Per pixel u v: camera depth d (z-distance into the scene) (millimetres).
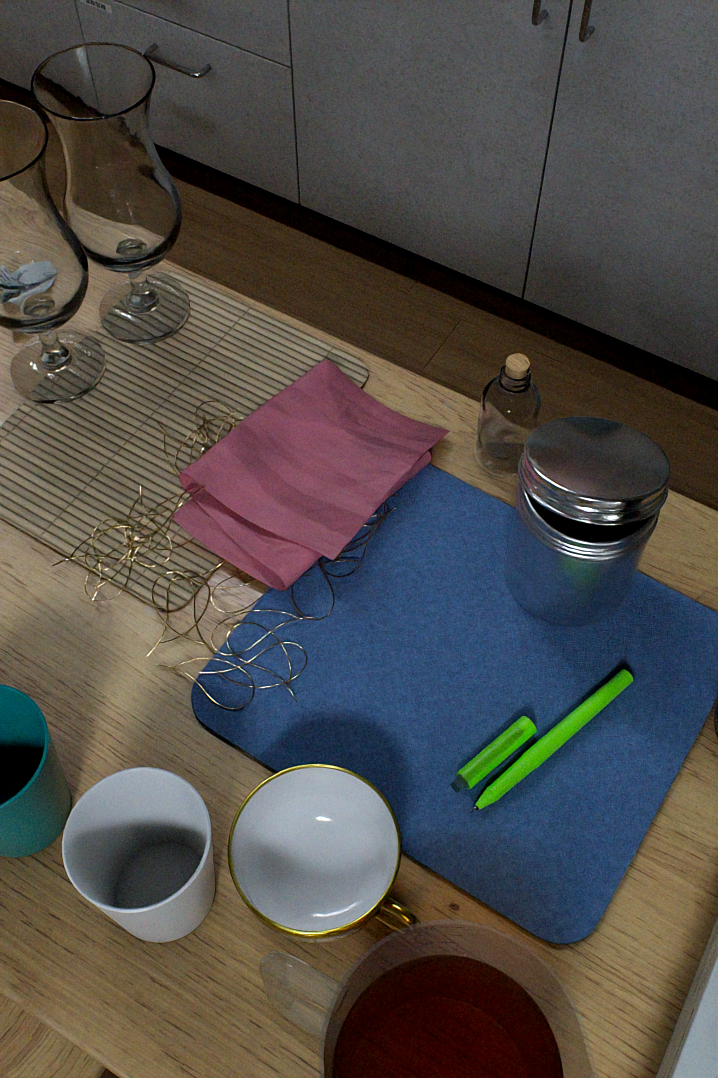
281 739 698
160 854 660
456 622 742
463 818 671
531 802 677
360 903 639
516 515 701
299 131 2062
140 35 2096
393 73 1850
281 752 693
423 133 1911
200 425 829
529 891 649
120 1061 604
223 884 654
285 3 1862
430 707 709
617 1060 605
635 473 664
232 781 687
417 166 1973
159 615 742
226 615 748
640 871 659
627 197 1787
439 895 651
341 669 723
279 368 858
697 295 1857
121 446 819
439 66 1792
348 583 757
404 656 728
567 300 2020
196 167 2401
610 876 653
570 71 1674
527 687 717
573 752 694
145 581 759
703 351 1939
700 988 590
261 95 2046
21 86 2399
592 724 704
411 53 1802
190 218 2322
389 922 622
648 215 1791
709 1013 570
